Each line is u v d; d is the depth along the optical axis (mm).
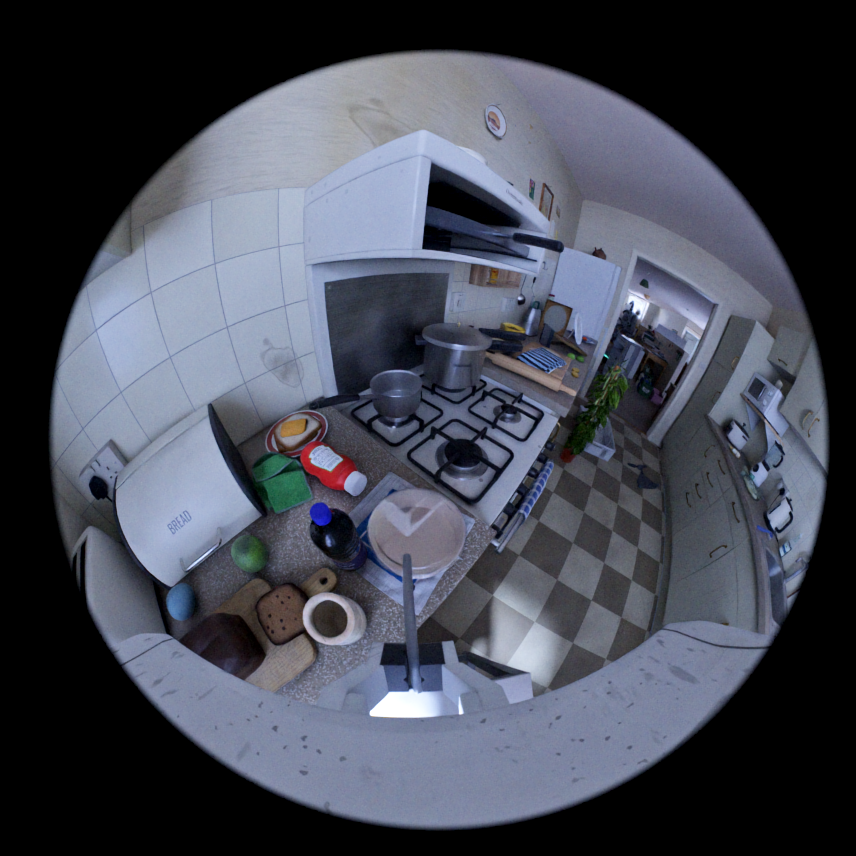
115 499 116
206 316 264
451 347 637
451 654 62
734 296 648
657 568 1067
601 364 4022
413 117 197
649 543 1234
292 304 422
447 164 155
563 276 1623
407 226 204
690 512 1012
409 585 85
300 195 247
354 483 396
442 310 800
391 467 487
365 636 248
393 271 541
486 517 478
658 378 3458
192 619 160
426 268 619
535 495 688
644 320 7929
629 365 2883
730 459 706
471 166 173
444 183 214
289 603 236
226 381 378
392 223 211
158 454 214
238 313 325
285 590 250
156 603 124
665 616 671
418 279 625
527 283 1333
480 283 853
